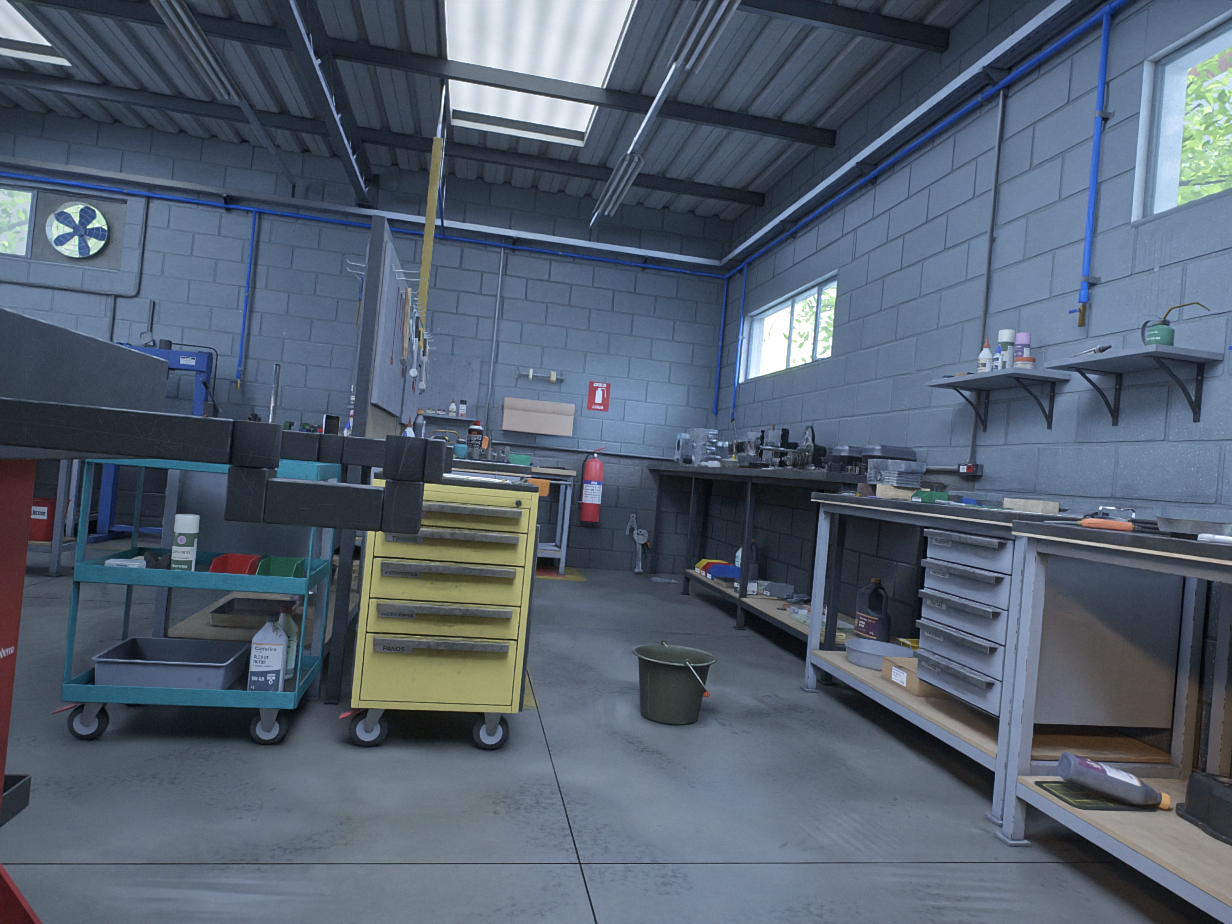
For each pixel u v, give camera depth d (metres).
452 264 7.074
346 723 2.629
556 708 3.003
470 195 7.101
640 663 2.998
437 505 2.390
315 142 6.552
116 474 6.288
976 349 3.692
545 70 5.227
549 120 5.982
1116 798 1.996
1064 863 2.078
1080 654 2.386
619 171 5.597
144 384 0.933
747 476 5.047
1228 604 2.308
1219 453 2.448
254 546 2.836
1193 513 2.514
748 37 4.478
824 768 2.624
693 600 5.966
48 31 5.084
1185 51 2.768
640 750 2.633
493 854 1.848
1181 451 2.577
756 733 2.926
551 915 1.619
